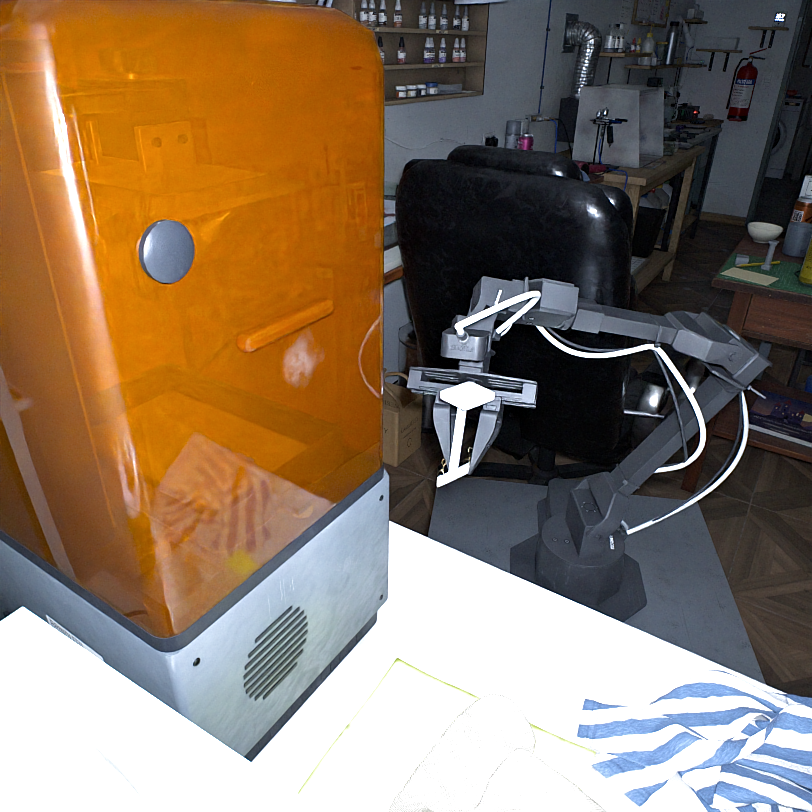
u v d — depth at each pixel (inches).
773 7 185.96
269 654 21.73
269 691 22.40
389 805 22.43
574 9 122.98
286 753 24.13
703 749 23.36
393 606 30.54
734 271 73.41
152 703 13.00
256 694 21.81
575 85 125.82
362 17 71.96
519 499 47.09
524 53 110.85
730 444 96.35
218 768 11.87
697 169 192.45
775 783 22.41
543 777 22.88
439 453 92.94
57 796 10.51
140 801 11.76
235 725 21.26
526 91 115.60
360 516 24.44
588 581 37.08
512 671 27.49
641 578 39.85
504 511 45.87
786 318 71.26
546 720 25.51
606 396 54.85
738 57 195.57
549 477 77.64
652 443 35.58
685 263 175.16
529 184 46.17
